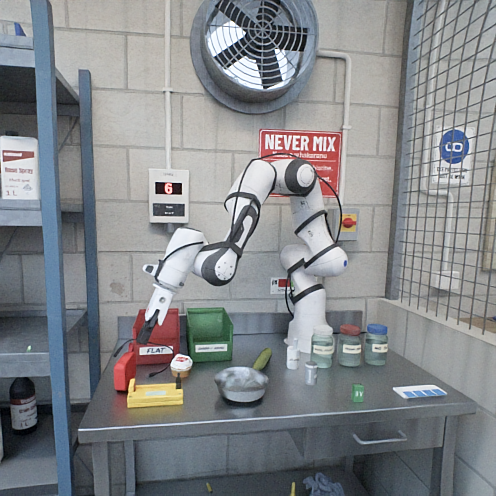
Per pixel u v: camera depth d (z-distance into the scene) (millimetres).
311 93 1371
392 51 1391
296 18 1302
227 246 955
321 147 1400
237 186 1053
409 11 1348
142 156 1318
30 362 917
